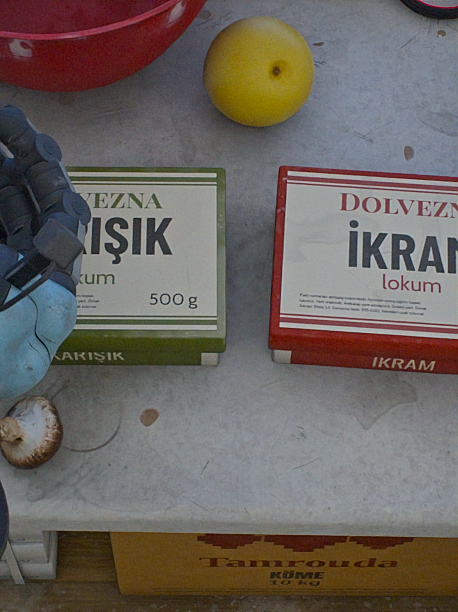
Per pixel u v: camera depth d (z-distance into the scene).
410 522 0.931
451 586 1.536
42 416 0.916
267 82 0.996
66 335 0.809
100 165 1.044
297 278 0.945
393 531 0.943
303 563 1.460
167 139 1.056
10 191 0.871
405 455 0.946
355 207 0.972
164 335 0.924
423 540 1.394
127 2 1.107
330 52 1.097
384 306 0.937
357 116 1.070
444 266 0.952
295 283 0.943
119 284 0.940
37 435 0.911
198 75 1.084
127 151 1.051
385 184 0.981
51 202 0.851
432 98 1.080
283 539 1.389
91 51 0.943
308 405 0.961
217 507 0.927
